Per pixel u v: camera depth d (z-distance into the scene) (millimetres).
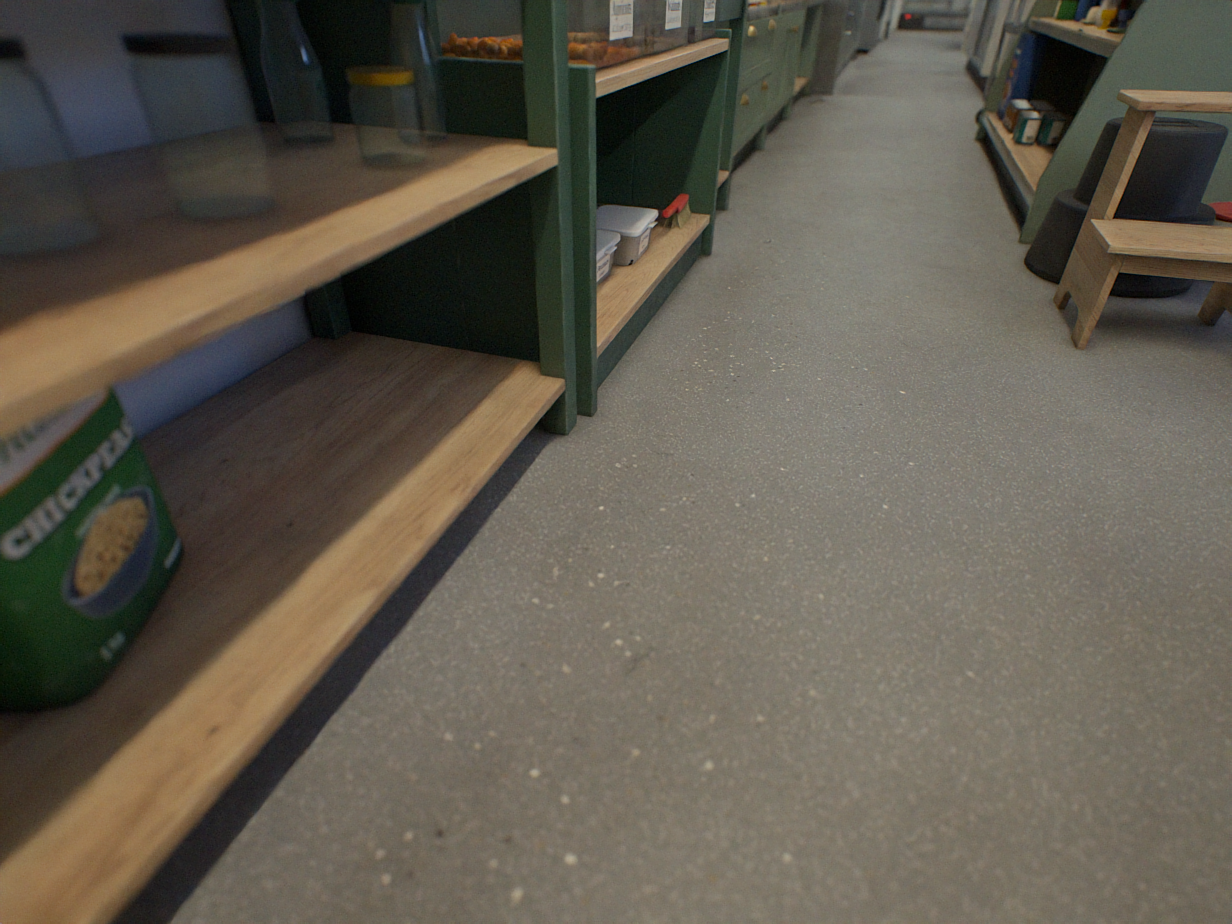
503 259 1266
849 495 1190
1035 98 3758
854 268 2153
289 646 750
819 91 5501
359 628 792
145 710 684
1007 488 1214
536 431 1344
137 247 638
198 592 813
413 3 957
